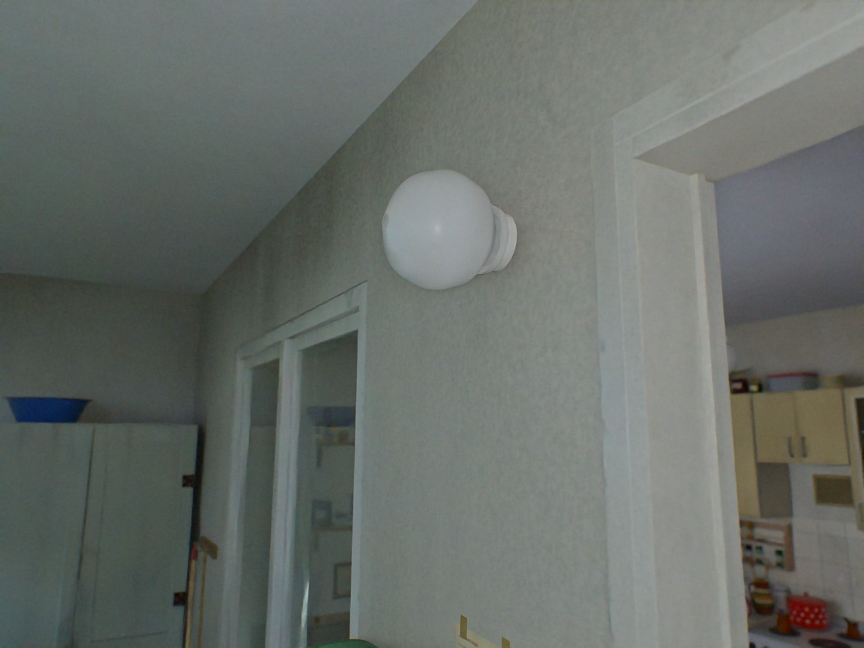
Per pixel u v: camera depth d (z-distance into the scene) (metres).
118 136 1.576
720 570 0.677
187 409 3.222
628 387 0.686
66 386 2.969
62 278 3.027
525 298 0.881
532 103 0.909
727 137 0.662
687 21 0.677
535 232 0.875
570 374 0.786
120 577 2.618
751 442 3.654
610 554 0.686
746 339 4.087
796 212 2.075
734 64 0.607
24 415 2.623
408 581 1.099
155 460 2.750
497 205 0.964
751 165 0.729
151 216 2.155
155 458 2.751
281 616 1.762
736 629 0.667
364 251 1.416
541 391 0.832
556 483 0.790
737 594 0.692
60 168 1.769
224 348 2.695
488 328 0.954
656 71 0.708
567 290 0.806
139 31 1.164
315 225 1.747
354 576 1.305
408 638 1.080
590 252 0.775
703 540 0.677
